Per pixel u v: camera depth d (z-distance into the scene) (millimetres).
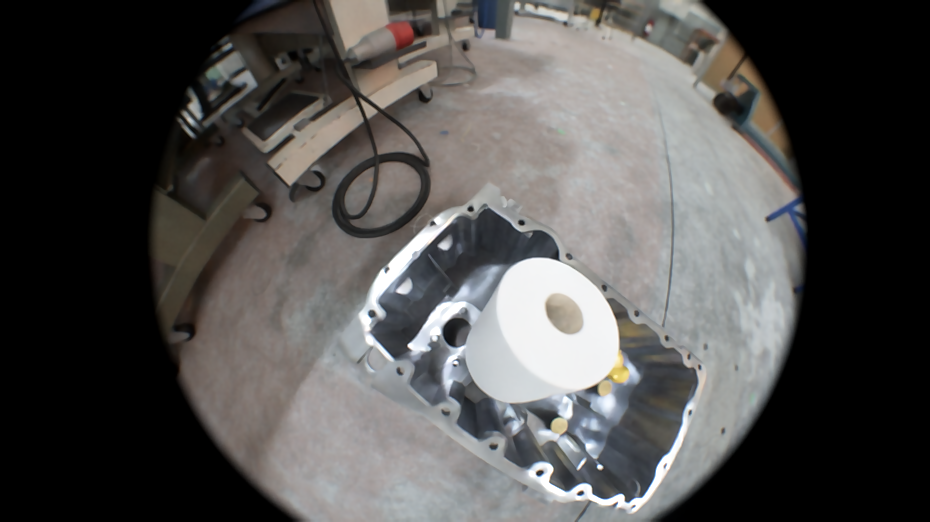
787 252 370
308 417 205
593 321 150
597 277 207
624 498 102
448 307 259
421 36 1010
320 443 190
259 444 162
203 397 166
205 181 432
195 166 491
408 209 370
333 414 215
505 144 457
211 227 220
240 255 314
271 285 293
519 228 230
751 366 219
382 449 200
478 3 966
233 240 329
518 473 123
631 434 178
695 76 1804
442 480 185
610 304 209
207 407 160
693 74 1847
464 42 767
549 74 698
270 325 261
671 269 332
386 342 192
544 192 397
